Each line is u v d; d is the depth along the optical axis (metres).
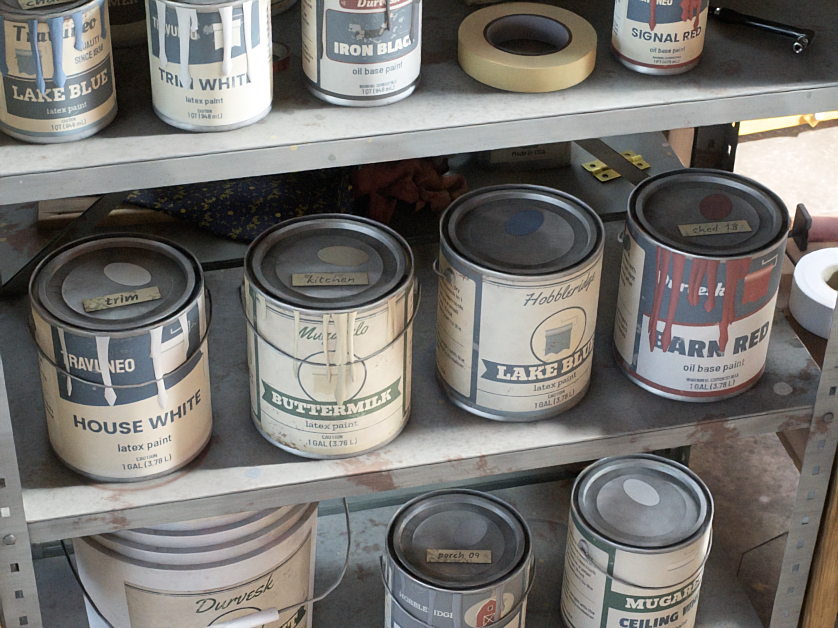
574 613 2.177
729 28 1.741
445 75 1.654
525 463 1.859
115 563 1.918
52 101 1.520
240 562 1.900
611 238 2.152
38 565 2.277
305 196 2.190
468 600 2.007
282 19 1.735
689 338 1.860
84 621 2.202
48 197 1.531
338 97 1.603
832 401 1.909
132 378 1.711
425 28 1.727
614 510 2.119
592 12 1.761
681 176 1.916
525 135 1.612
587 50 1.646
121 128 1.568
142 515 1.774
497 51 1.640
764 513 2.528
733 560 2.452
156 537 1.870
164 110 1.571
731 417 1.892
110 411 1.733
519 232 1.838
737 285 1.820
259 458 1.823
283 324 1.733
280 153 1.561
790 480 2.585
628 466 2.180
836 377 1.888
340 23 1.557
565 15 1.700
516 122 1.601
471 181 2.247
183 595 1.923
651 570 2.075
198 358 1.763
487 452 1.838
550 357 1.832
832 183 3.224
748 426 1.906
